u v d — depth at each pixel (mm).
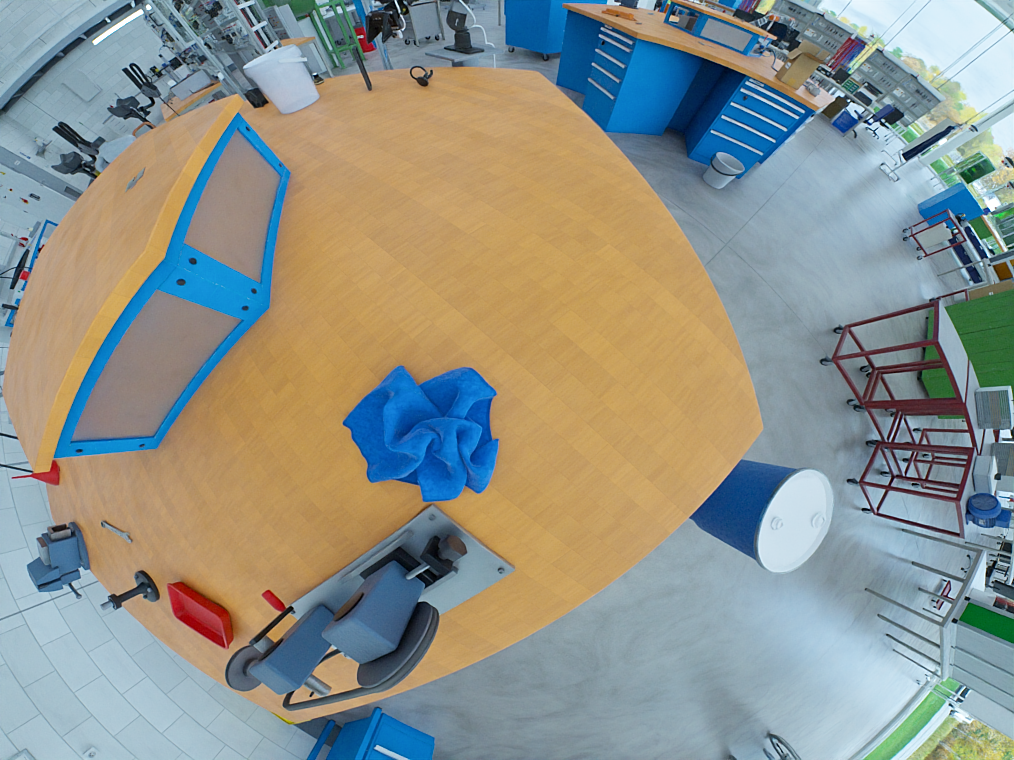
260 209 341
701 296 367
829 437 1179
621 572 309
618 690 947
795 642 933
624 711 903
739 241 1370
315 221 391
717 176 1336
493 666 1001
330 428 339
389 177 404
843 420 1194
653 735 827
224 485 323
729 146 1230
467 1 291
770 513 487
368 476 313
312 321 361
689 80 953
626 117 1360
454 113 440
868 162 1819
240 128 245
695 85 1070
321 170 414
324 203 397
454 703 938
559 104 449
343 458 333
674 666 969
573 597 304
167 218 159
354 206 394
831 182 1581
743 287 1317
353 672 273
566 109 445
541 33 1415
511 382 348
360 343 356
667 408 343
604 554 314
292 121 463
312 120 457
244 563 303
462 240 378
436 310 362
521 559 314
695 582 1073
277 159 364
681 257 377
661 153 1493
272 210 374
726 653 965
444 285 367
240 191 286
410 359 352
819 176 1582
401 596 234
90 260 146
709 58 655
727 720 806
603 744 828
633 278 370
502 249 376
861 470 1137
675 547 1111
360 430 334
